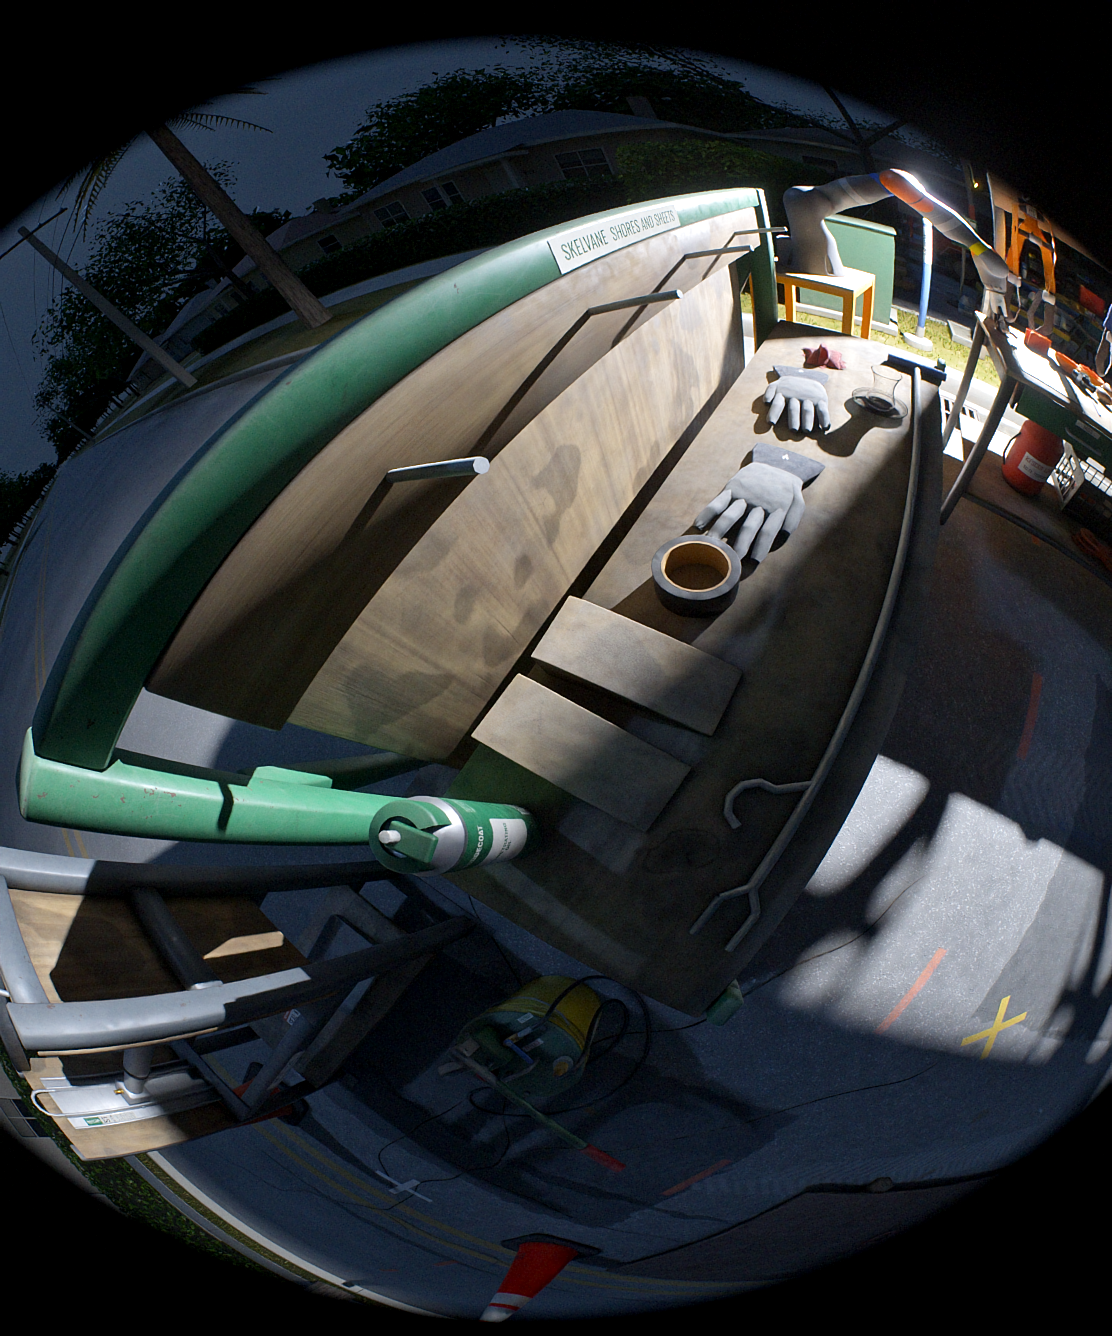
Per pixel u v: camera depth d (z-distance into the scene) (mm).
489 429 301
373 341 189
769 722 437
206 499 174
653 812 432
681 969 368
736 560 462
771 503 498
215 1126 476
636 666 466
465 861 306
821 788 395
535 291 245
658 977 371
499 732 461
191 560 184
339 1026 1020
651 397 573
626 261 278
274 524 214
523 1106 571
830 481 511
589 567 688
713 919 380
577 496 559
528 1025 780
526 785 492
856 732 402
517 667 660
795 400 553
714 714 449
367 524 266
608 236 239
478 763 518
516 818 409
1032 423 652
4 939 209
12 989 151
